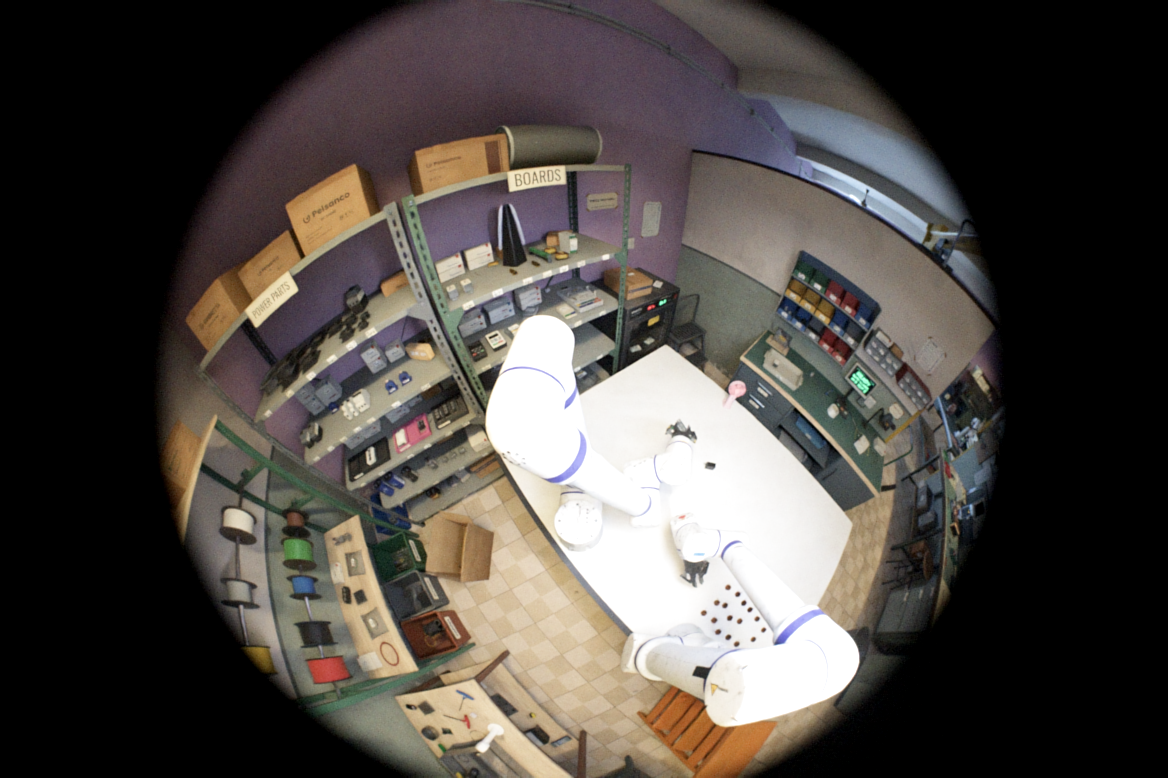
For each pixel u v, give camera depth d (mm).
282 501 572
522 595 1261
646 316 1560
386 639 492
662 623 660
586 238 1224
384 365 987
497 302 1250
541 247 1148
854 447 906
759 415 1524
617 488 520
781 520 865
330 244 369
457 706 358
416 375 943
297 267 322
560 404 387
